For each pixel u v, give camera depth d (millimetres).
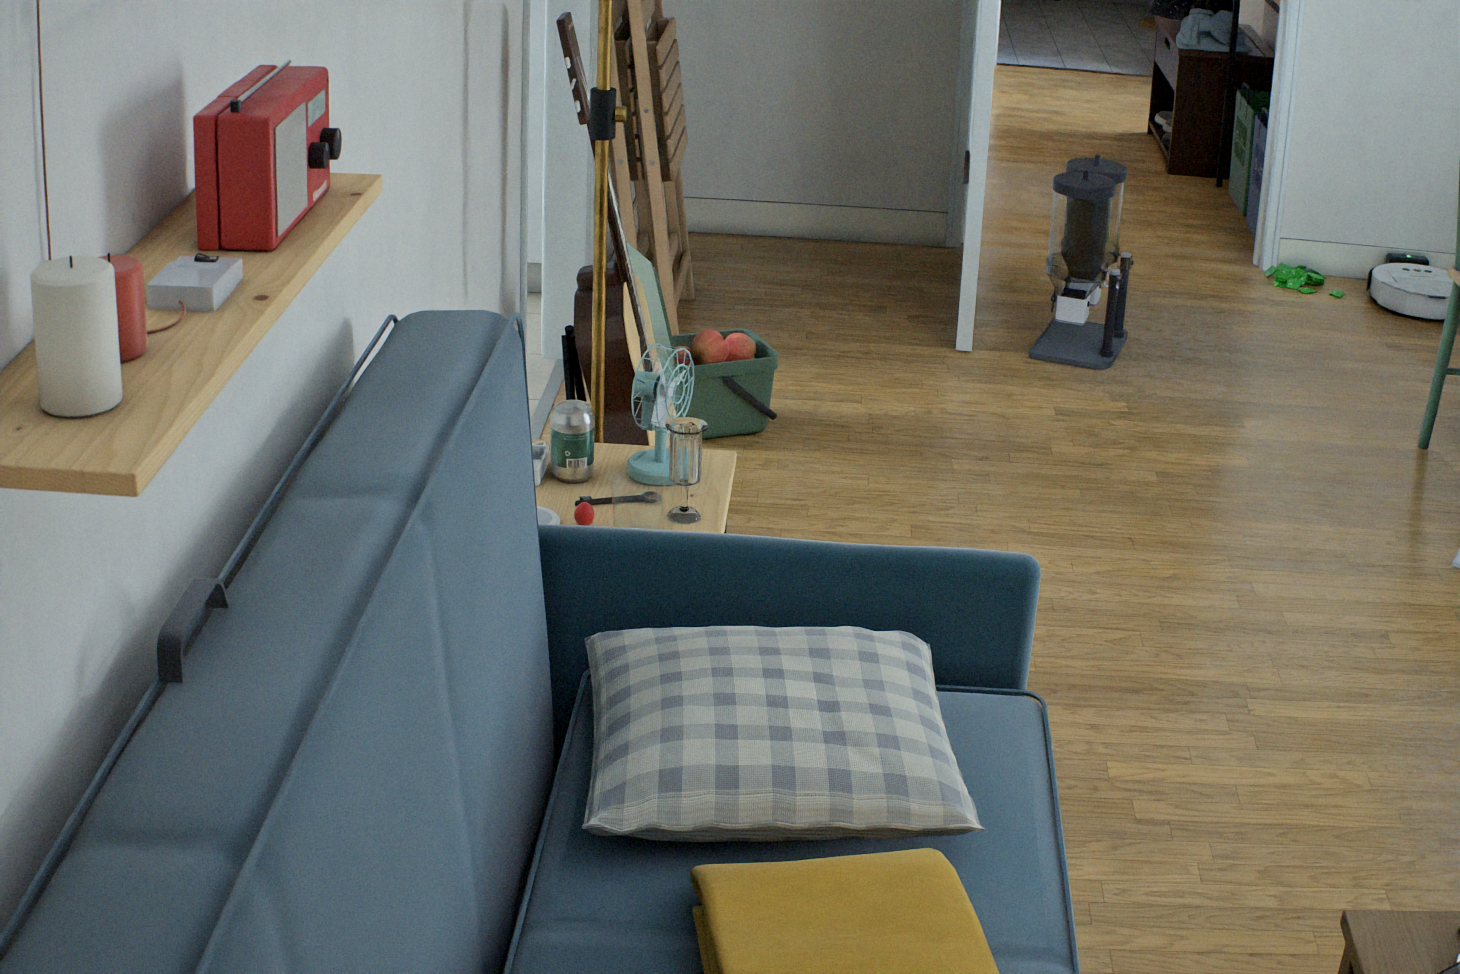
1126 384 5063
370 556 1908
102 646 1713
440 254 3135
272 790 1545
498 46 3504
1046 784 2547
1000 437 4711
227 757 1563
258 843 1467
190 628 1786
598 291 3361
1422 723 3561
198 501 1976
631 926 2229
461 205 3279
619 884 2299
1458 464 4687
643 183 5334
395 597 1897
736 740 2353
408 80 2802
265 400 2200
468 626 2208
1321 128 5820
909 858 2237
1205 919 3006
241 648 1739
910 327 5374
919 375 5054
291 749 1601
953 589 2732
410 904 1904
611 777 2329
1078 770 3395
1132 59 8744
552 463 3103
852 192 5999
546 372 4973
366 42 2534
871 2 5766
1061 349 5224
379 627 1839
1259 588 4045
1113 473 4548
